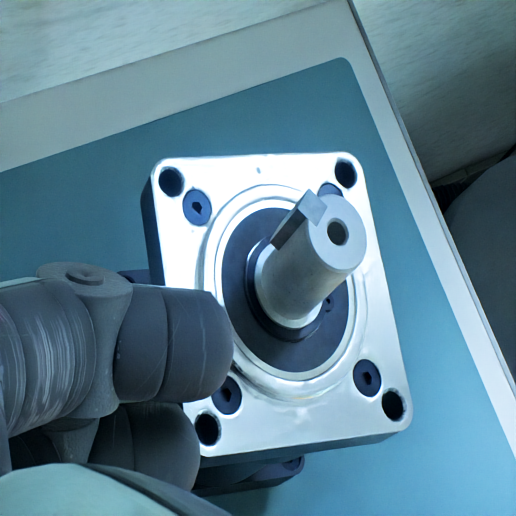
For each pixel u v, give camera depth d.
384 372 0.208
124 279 0.127
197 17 0.600
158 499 0.052
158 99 0.294
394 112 0.319
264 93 0.303
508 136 1.315
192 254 0.203
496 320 0.897
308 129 0.304
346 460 0.272
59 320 0.112
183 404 0.192
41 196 0.270
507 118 1.223
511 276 0.895
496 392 0.296
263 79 0.307
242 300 0.201
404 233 0.302
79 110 0.285
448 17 0.812
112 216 0.275
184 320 0.124
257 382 0.195
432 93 0.977
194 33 0.616
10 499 0.052
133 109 0.290
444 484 0.279
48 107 0.282
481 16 0.849
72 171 0.276
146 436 0.135
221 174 0.211
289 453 0.204
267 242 0.205
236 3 0.609
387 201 0.304
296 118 0.304
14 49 0.531
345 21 0.324
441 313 0.297
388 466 0.275
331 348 0.203
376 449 0.276
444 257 0.306
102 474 0.054
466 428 0.287
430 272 0.300
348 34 0.323
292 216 0.183
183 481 0.136
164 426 0.136
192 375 0.125
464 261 0.937
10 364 0.104
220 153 0.292
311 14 0.321
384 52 0.811
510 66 1.027
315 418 0.200
